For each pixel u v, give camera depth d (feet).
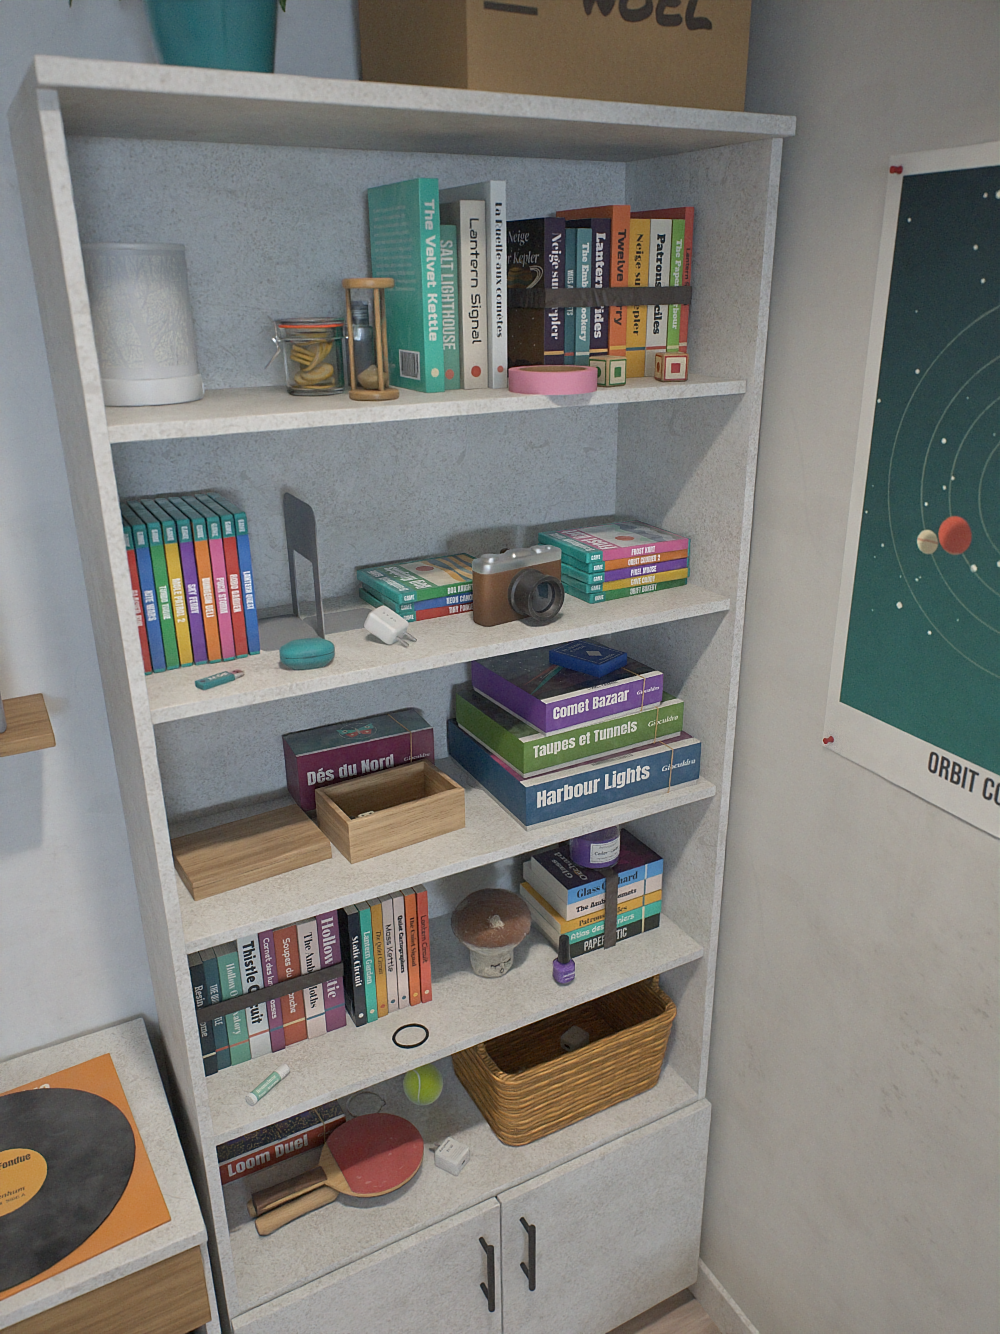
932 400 3.559
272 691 3.579
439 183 4.215
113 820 4.483
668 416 4.650
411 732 4.661
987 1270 4.076
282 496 4.318
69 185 2.771
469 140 3.794
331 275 4.124
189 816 4.581
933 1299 4.380
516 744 4.419
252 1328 4.369
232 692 3.530
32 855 4.359
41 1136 4.121
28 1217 3.765
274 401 3.609
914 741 3.903
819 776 4.416
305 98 2.925
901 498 3.754
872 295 3.708
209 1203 4.180
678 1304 6.115
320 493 4.394
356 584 4.613
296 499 3.991
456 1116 5.366
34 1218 3.761
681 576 4.621
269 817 4.423
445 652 3.883
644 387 3.926
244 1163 4.969
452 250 3.737
